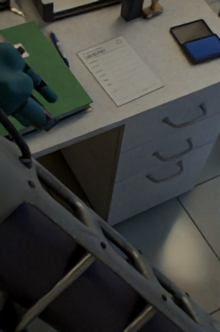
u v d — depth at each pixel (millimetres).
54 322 340
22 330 329
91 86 1256
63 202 1910
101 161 1568
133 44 1351
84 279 332
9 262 308
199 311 420
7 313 338
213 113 1490
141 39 1364
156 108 1247
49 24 1361
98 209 1818
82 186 1903
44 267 317
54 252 320
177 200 1961
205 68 1326
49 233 320
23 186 287
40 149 1137
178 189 1883
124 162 1454
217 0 2643
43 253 315
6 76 795
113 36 1360
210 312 1732
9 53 804
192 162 1729
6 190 279
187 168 1751
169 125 1354
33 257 312
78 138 1174
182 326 350
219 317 1726
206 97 1382
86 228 320
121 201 1690
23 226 308
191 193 1985
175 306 358
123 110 1223
